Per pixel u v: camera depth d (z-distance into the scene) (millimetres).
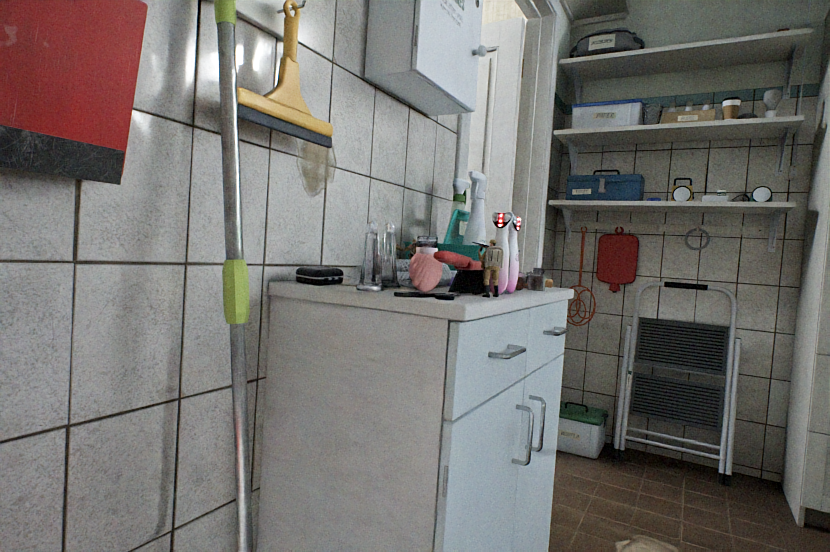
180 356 766
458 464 770
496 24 2447
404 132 1279
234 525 885
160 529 758
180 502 785
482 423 848
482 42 2486
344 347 832
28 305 584
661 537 1709
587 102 2621
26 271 580
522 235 2411
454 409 740
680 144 2412
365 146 1138
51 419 616
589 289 2618
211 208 793
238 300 707
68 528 642
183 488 787
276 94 811
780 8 2221
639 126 2243
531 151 2399
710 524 1819
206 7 757
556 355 1286
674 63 2323
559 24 2402
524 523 1139
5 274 562
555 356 1278
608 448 2509
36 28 512
